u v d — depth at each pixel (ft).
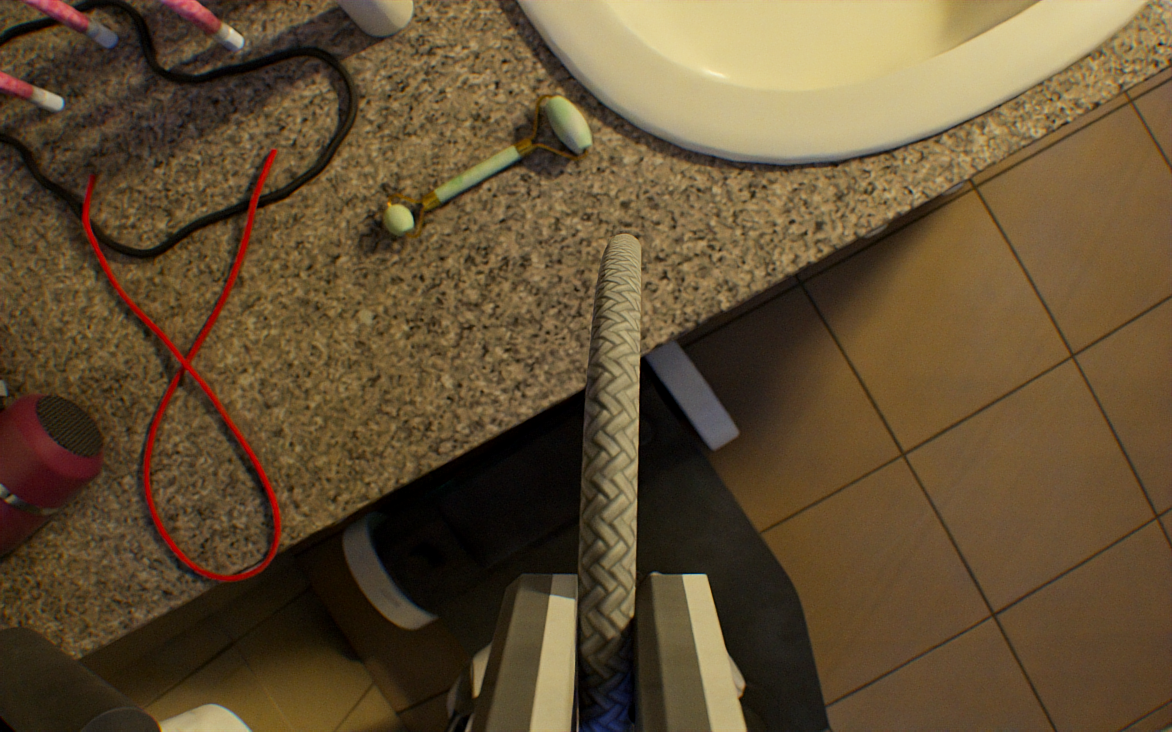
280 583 4.404
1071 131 4.412
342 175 1.859
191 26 1.874
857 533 4.531
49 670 0.927
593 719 0.350
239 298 1.878
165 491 1.899
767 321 4.537
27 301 1.912
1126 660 4.449
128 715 0.867
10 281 1.914
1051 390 4.450
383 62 1.848
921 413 4.497
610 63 1.783
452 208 1.846
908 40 2.172
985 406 4.481
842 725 4.555
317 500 1.877
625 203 1.824
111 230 1.895
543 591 0.347
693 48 2.210
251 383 1.881
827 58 2.197
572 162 1.829
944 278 4.475
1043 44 1.726
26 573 1.928
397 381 1.860
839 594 4.543
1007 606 4.493
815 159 1.779
